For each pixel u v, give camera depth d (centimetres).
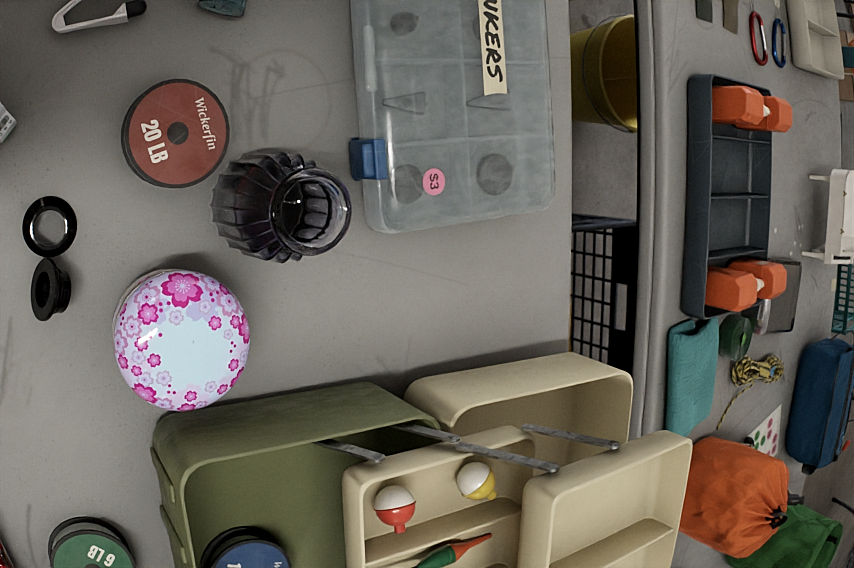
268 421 46.1
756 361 95.5
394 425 47.6
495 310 63.6
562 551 45.4
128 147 40.6
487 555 52.5
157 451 44.4
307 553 55.9
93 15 39.1
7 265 38.9
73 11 38.1
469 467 47.6
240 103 46.7
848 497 375.3
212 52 44.8
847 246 95.1
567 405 66.8
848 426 335.4
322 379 54.4
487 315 63.1
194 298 39.5
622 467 42.5
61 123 39.5
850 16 236.3
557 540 44.8
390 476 41.8
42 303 39.7
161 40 42.4
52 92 38.7
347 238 53.6
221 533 50.8
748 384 95.3
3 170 37.6
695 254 77.1
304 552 55.7
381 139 48.1
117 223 43.2
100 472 44.8
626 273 152.0
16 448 40.7
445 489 48.7
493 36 52.6
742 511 75.8
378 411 48.7
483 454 43.8
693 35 74.7
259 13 46.1
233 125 46.8
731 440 95.4
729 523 76.5
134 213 43.8
